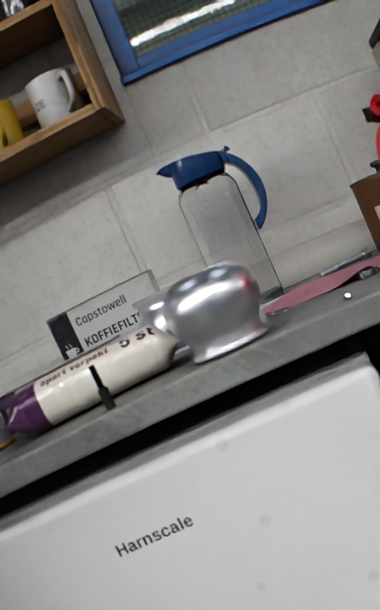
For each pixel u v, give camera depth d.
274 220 1.266
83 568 0.758
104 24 1.157
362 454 0.763
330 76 1.209
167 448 0.769
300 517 0.773
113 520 0.748
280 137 1.228
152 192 1.224
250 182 1.138
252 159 1.232
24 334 1.257
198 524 0.761
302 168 1.248
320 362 0.838
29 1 0.979
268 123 1.219
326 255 1.268
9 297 1.236
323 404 0.745
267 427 0.744
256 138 1.223
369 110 0.745
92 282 1.252
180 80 1.176
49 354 1.275
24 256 1.221
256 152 1.230
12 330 1.252
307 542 0.781
